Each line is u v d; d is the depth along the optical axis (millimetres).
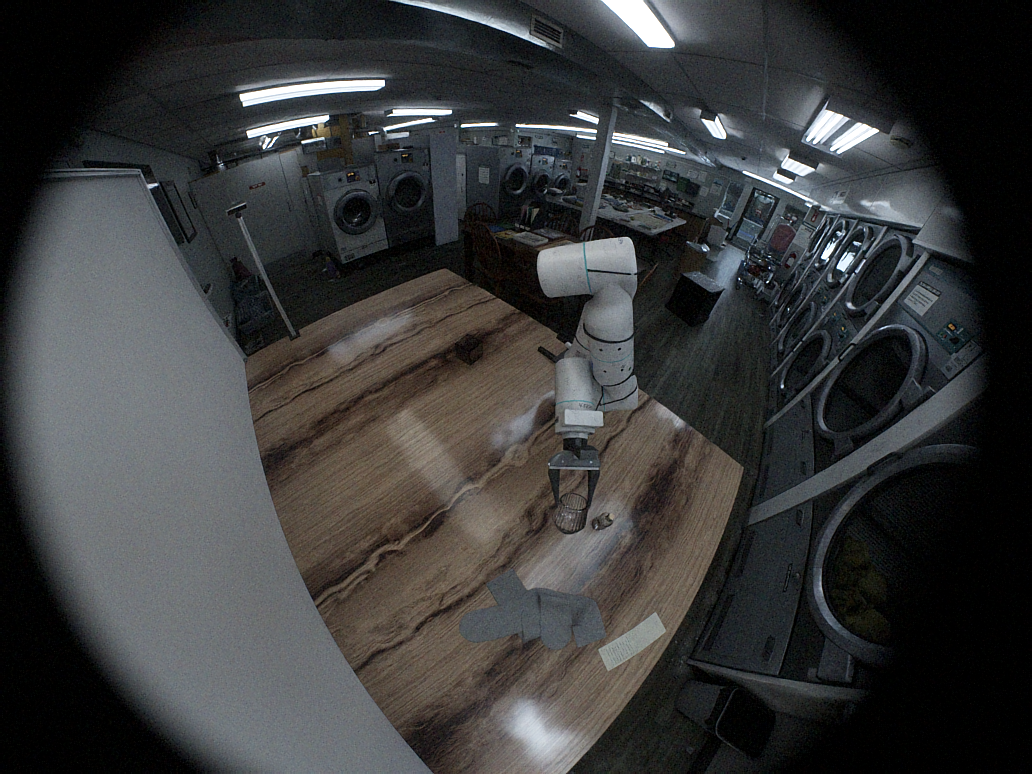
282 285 3421
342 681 325
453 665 417
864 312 1011
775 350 2589
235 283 3298
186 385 471
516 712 344
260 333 2606
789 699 337
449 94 2454
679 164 5681
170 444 328
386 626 465
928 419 368
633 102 1784
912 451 392
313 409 885
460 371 1043
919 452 359
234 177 2429
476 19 675
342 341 1148
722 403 2119
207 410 531
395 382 992
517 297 3142
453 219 4131
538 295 2304
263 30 427
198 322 669
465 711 343
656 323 2952
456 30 760
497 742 294
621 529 648
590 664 414
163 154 1305
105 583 96
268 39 515
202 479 379
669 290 3632
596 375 626
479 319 1280
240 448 623
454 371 1042
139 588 131
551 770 244
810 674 297
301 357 1069
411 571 566
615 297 452
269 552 459
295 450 766
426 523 656
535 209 2482
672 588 521
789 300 2780
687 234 5023
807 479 985
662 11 546
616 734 633
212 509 361
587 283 448
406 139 3281
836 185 1807
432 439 836
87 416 160
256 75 814
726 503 671
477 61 1274
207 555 277
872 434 662
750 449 1764
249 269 3366
